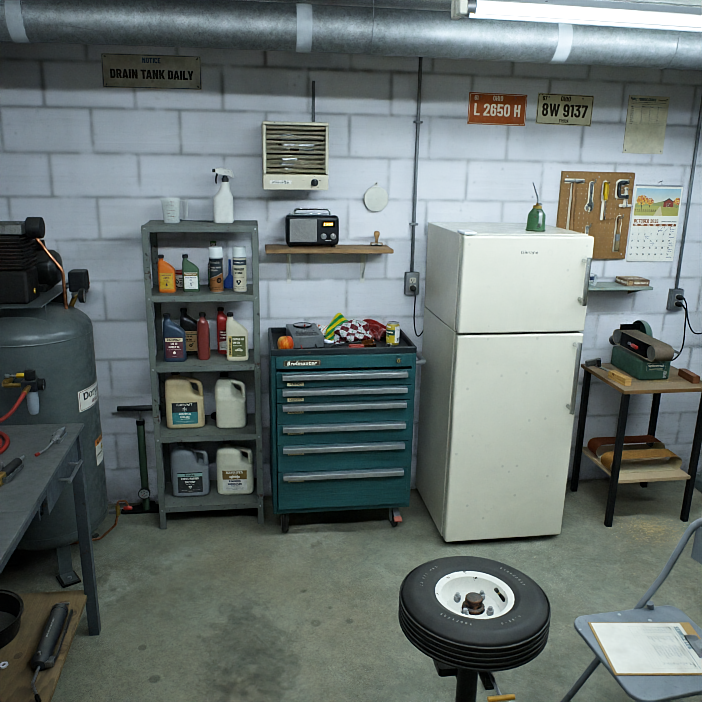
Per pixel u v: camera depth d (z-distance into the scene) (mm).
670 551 3343
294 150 3191
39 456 2203
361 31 2244
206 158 3295
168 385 3369
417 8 2380
